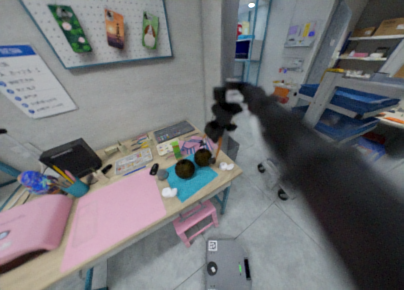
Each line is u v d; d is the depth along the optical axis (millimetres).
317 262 726
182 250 845
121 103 683
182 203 455
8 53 355
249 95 255
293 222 958
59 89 486
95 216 403
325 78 541
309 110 666
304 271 698
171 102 872
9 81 388
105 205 439
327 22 1349
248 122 2460
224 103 351
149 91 741
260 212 1057
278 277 689
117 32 473
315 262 728
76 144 487
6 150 479
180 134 829
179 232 607
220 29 572
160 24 560
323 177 73
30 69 405
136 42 550
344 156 80
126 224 386
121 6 448
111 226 378
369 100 661
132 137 842
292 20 1634
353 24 2256
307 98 696
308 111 673
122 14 464
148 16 516
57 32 391
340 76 480
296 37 1682
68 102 529
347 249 54
